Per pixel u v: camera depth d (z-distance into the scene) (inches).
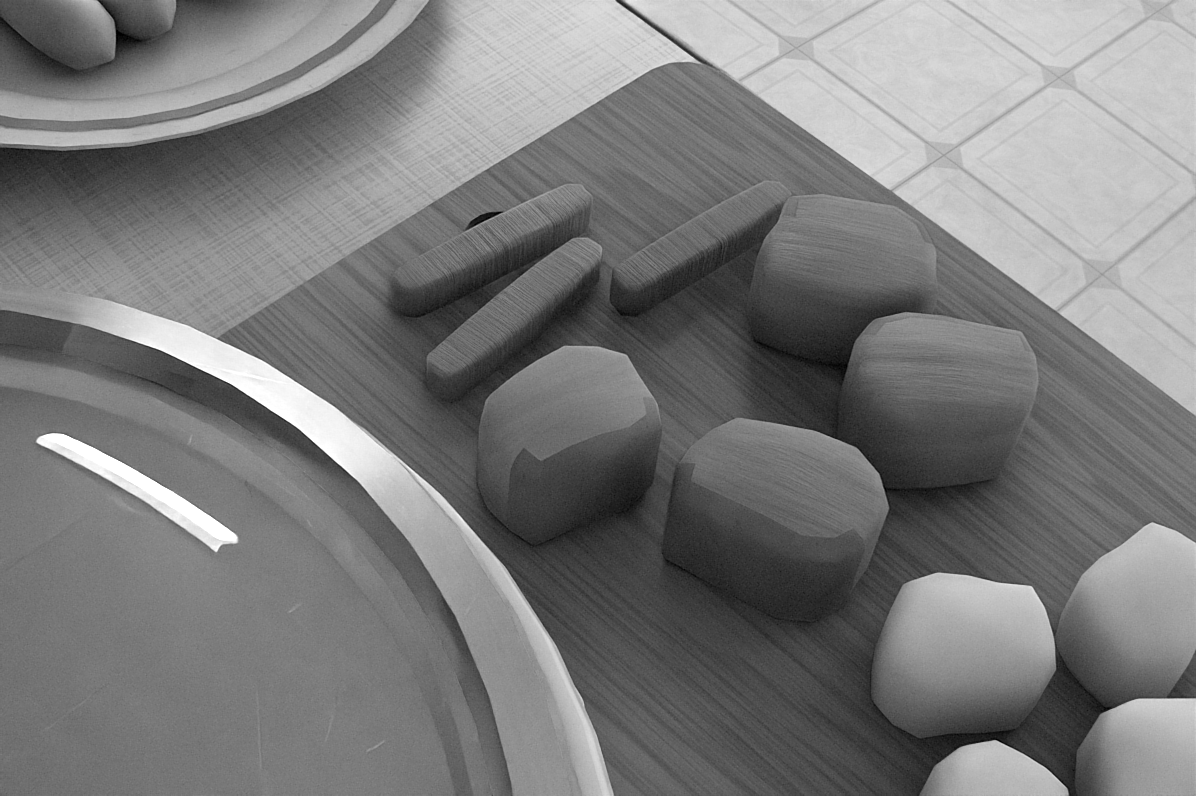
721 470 17.98
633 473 18.65
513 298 20.44
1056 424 20.52
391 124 23.83
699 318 21.16
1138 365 69.98
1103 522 19.67
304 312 20.79
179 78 23.75
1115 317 71.56
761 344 20.97
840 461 18.10
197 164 23.12
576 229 21.65
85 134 22.27
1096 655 17.67
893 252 20.21
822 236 20.27
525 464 17.97
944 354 19.05
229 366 11.92
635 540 19.09
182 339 12.06
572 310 21.09
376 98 24.15
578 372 18.67
